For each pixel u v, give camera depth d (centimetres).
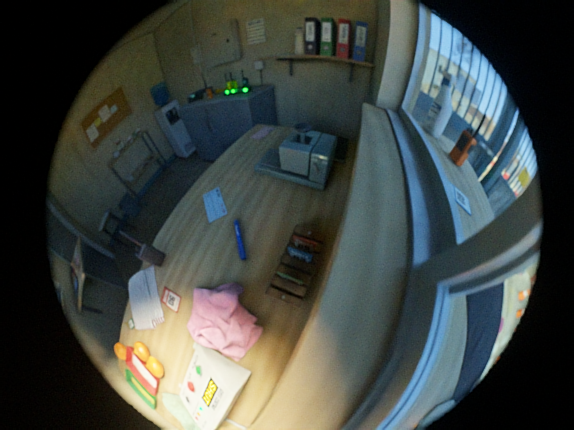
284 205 49.9
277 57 64.6
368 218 16.9
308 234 40.0
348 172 57.9
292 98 115.7
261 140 72.4
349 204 18.0
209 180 58.1
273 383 22.1
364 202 18.1
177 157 204.9
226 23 42.5
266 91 103.5
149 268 37.0
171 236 44.3
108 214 86.0
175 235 44.6
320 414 5.4
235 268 39.2
